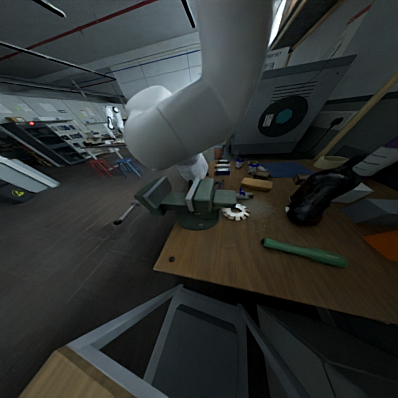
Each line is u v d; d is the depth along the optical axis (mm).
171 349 405
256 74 62
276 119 520
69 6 1605
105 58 2899
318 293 171
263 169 517
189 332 433
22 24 1789
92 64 3037
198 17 62
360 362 261
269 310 535
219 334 423
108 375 136
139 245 990
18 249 1072
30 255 1007
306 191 264
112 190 1883
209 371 363
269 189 373
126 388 128
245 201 361
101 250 983
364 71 486
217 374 358
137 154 109
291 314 539
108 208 1479
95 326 610
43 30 1933
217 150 687
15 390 477
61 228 1252
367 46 484
